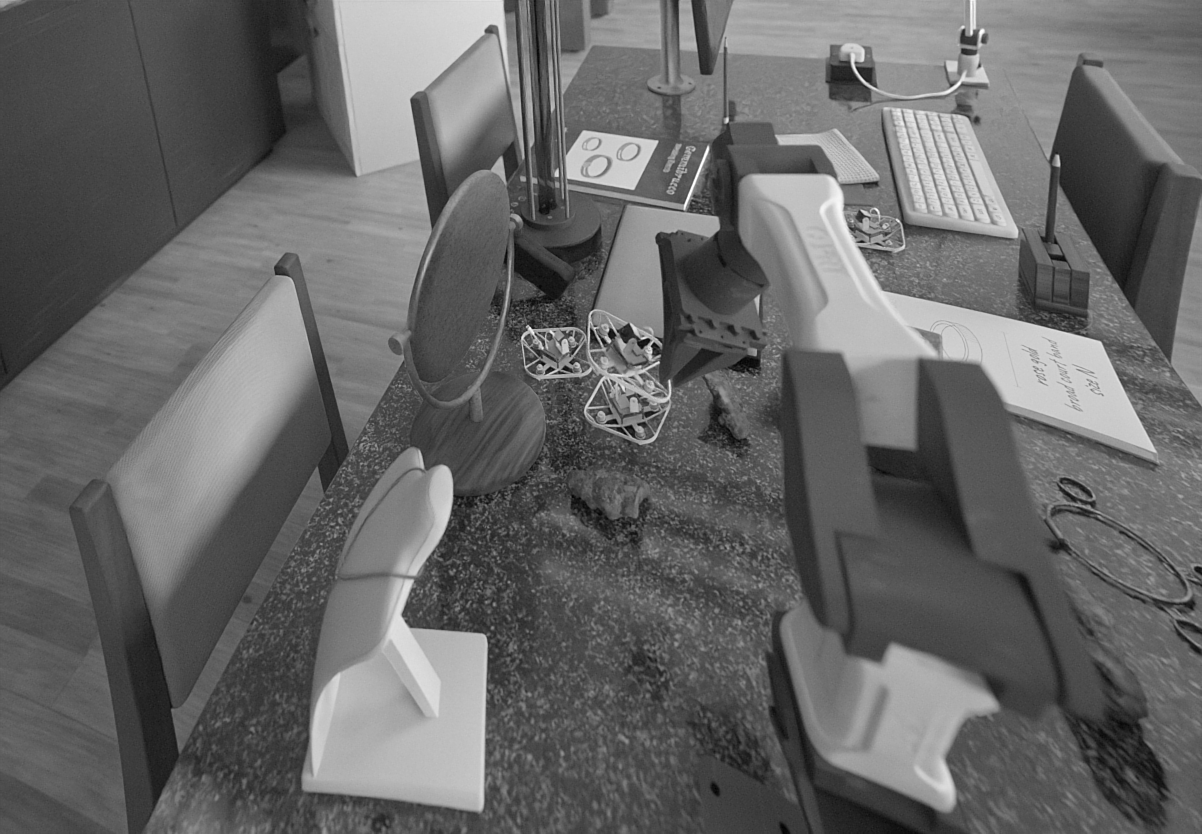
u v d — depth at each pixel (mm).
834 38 3841
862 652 462
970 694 470
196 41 2848
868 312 494
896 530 445
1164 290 1280
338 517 928
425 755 723
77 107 2403
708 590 822
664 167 1492
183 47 2790
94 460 2033
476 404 987
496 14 3127
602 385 1044
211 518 1012
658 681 762
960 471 435
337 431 1290
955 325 1089
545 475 948
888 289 1172
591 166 1519
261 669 801
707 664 771
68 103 2374
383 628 634
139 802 956
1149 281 1282
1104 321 1108
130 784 956
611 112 1733
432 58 3089
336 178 3122
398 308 2405
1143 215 1288
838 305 501
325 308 2441
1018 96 3192
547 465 960
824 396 448
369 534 717
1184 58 3381
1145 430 976
